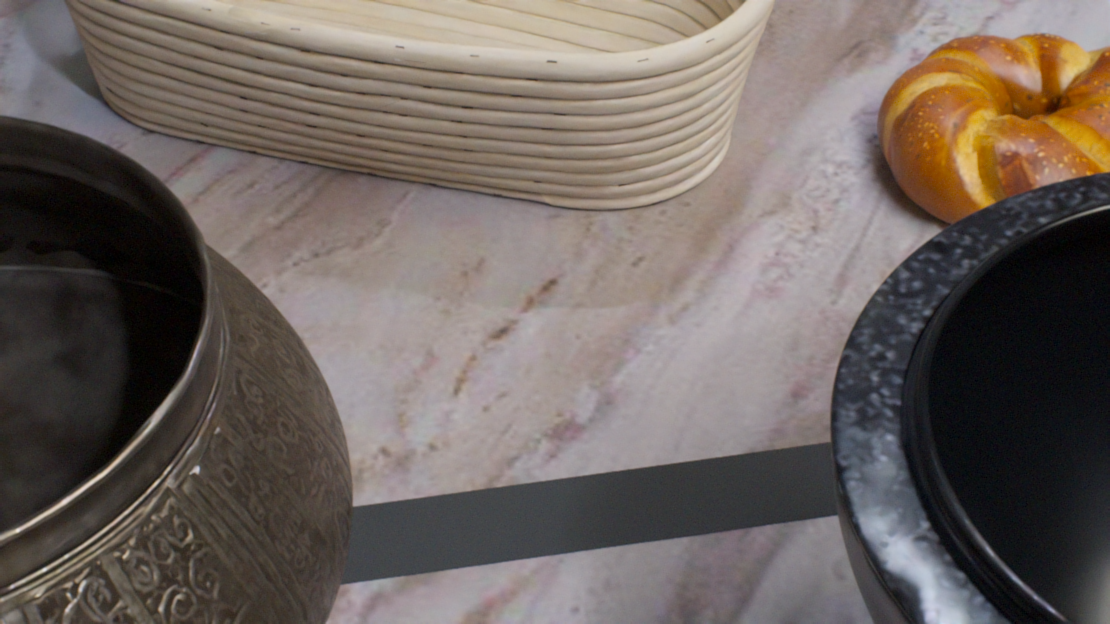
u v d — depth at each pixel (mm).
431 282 694
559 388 654
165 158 751
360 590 590
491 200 728
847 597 585
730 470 624
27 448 624
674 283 692
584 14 779
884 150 728
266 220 722
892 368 450
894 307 466
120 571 463
